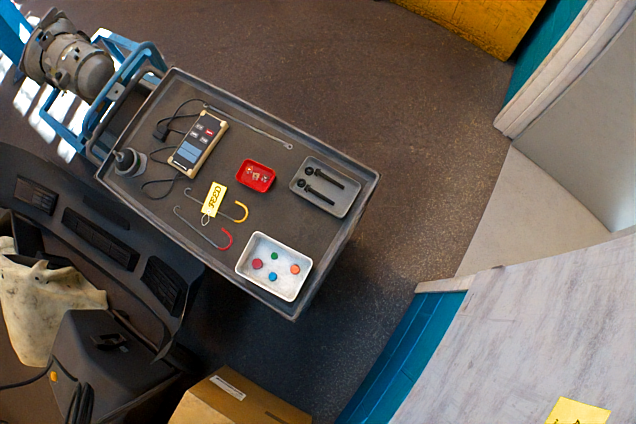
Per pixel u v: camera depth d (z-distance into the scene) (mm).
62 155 1929
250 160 1008
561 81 1256
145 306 1719
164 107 1081
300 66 2006
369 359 1653
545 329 339
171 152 1044
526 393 297
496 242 1763
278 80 1987
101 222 1815
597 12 780
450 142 1890
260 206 1002
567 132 1442
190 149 1008
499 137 1896
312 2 2128
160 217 1000
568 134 1447
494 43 1918
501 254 1748
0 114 2065
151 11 2174
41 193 1709
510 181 1835
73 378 746
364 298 1720
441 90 1963
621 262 247
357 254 1767
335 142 1896
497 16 1698
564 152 1577
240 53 2040
